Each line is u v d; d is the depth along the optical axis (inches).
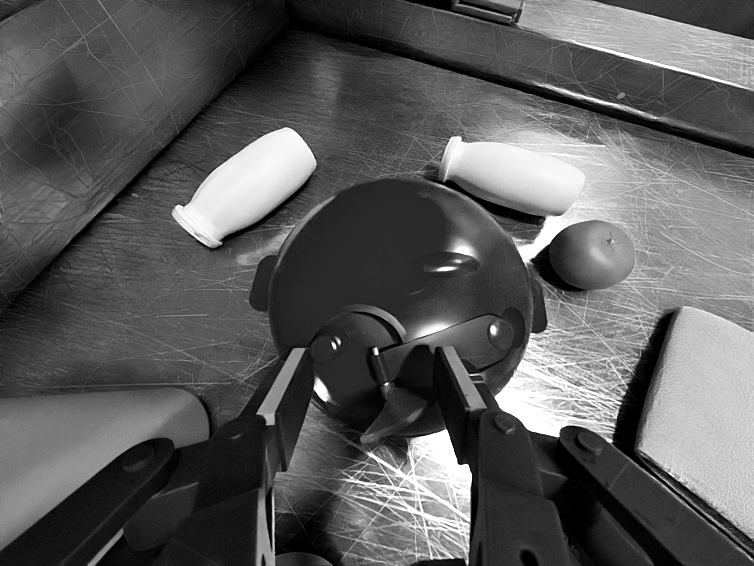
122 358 6.54
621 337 7.16
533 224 8.45
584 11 10.15
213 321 6.96
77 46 6.33
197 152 9.12
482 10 9.54
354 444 6.02
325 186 8.75
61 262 7.44
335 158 9.22
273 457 2.75
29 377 6.31
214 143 9.30
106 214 8.07
